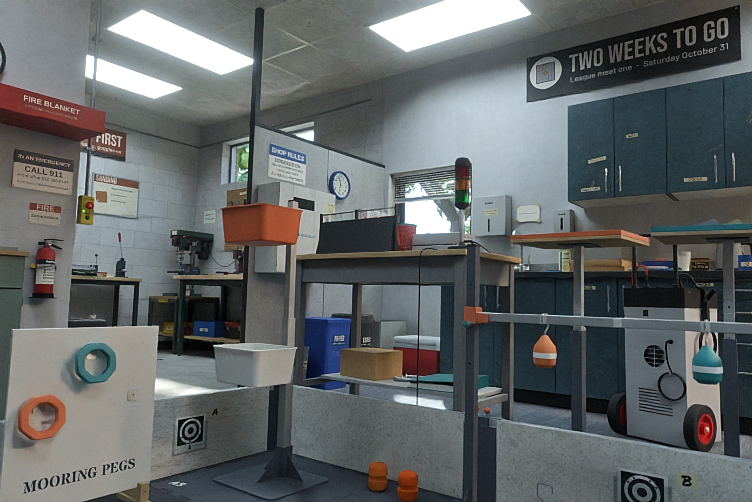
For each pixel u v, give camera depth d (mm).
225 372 2015
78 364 1645
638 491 1626
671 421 2802
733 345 1817
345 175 4964
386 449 2179
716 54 3821
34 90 3006
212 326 6217
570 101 4423
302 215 4244
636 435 2950
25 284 2944
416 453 2095
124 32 4760
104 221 6405
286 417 2153
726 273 1848
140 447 1833
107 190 6437
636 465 1637
